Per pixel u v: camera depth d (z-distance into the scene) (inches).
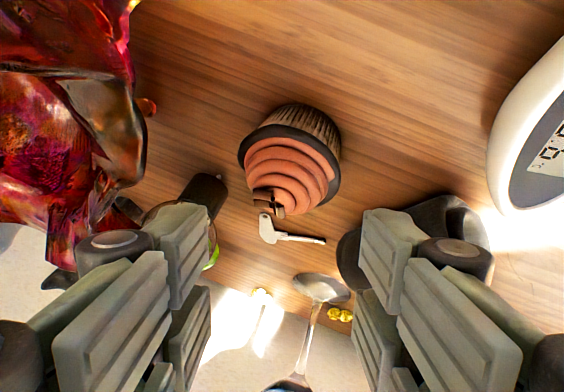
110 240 2.62
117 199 13.89
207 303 4.02
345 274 9.51
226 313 18.25
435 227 7.45
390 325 3.44
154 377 2.72
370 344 3.49
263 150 6.96
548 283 9.84
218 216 12.89
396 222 3.36
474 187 8.07
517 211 6.08
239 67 7.60
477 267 2.46
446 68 6.22
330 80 7.14
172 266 2.91
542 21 5.25
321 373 17.51
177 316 3.48
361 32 6.22
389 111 7.25
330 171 7.13
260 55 7.21
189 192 9.81
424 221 7.74
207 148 10.07
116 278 2.17
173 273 2.93
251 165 7.22
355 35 6.29
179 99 8.93
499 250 9.44
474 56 5.93
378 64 6.56
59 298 1.97
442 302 2.10
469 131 7.02
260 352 17.45
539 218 8.16
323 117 7.67
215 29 7.09
